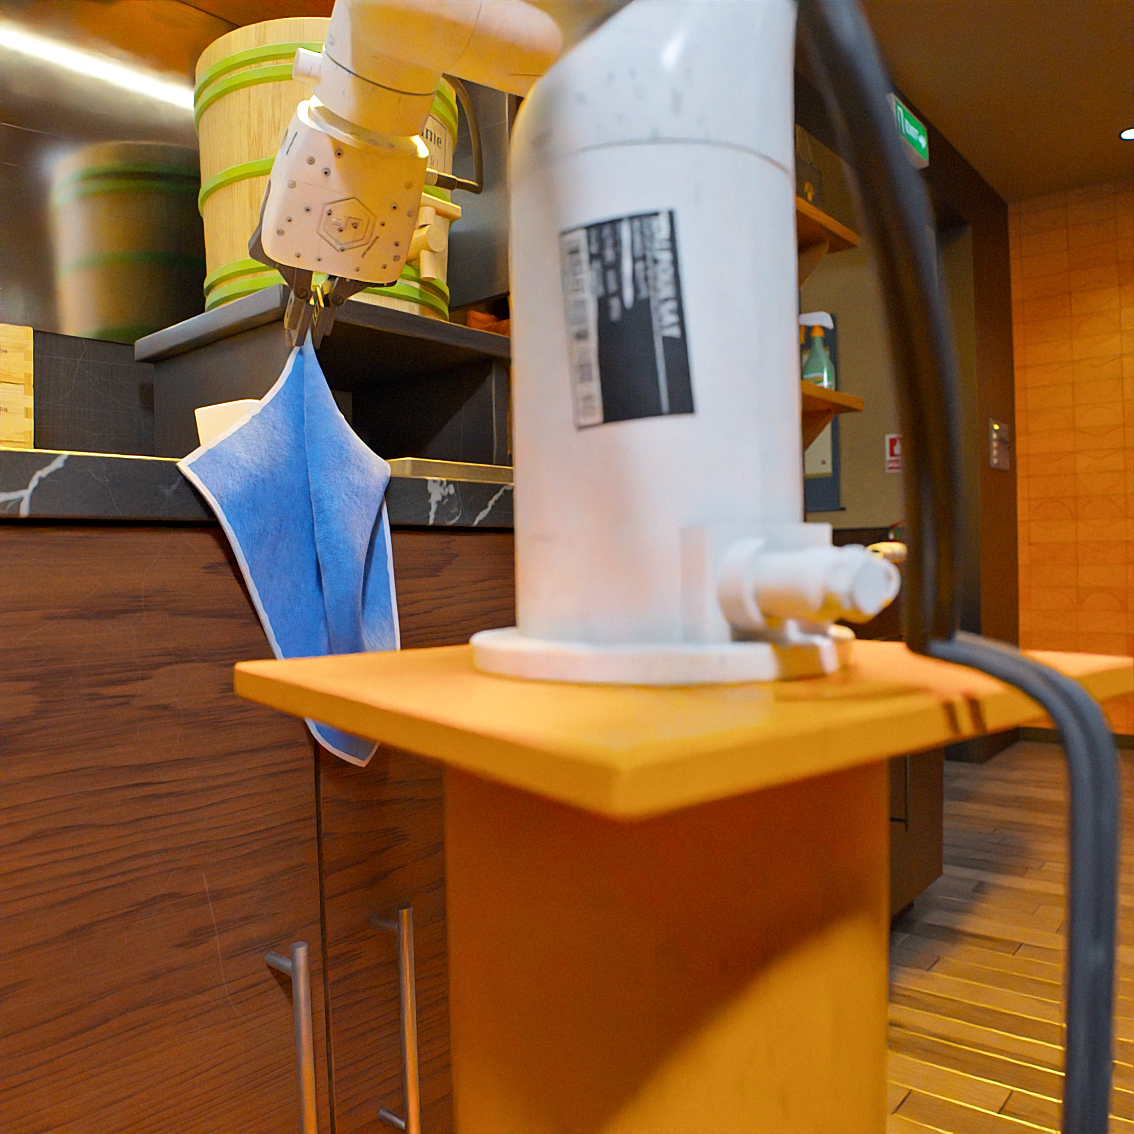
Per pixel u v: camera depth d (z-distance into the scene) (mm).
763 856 246
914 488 189
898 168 153
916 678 258
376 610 701
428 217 956
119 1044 572
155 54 1110
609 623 272
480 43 484
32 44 997
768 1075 248
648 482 268
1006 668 208
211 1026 621
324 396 678
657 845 244
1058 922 2100
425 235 946
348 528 652
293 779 675
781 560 249
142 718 589
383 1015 736
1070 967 198
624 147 267
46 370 1023
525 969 260
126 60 1082
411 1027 701
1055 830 2817
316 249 633
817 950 254
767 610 255
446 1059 787
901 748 213
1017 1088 1434
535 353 287
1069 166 3750
